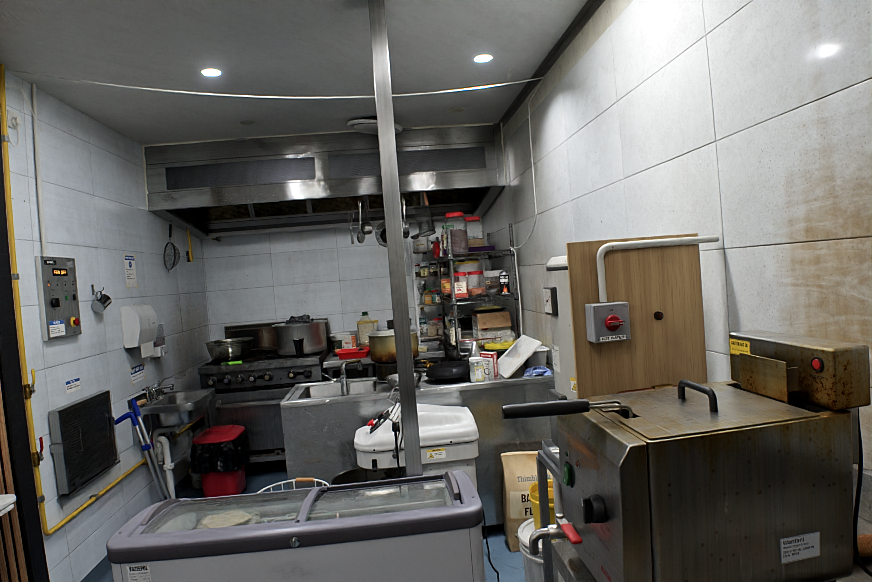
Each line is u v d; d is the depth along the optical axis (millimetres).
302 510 1516
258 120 3434
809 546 798
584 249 1472
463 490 1560
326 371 4450
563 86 2634
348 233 4993
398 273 2016
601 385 1484
